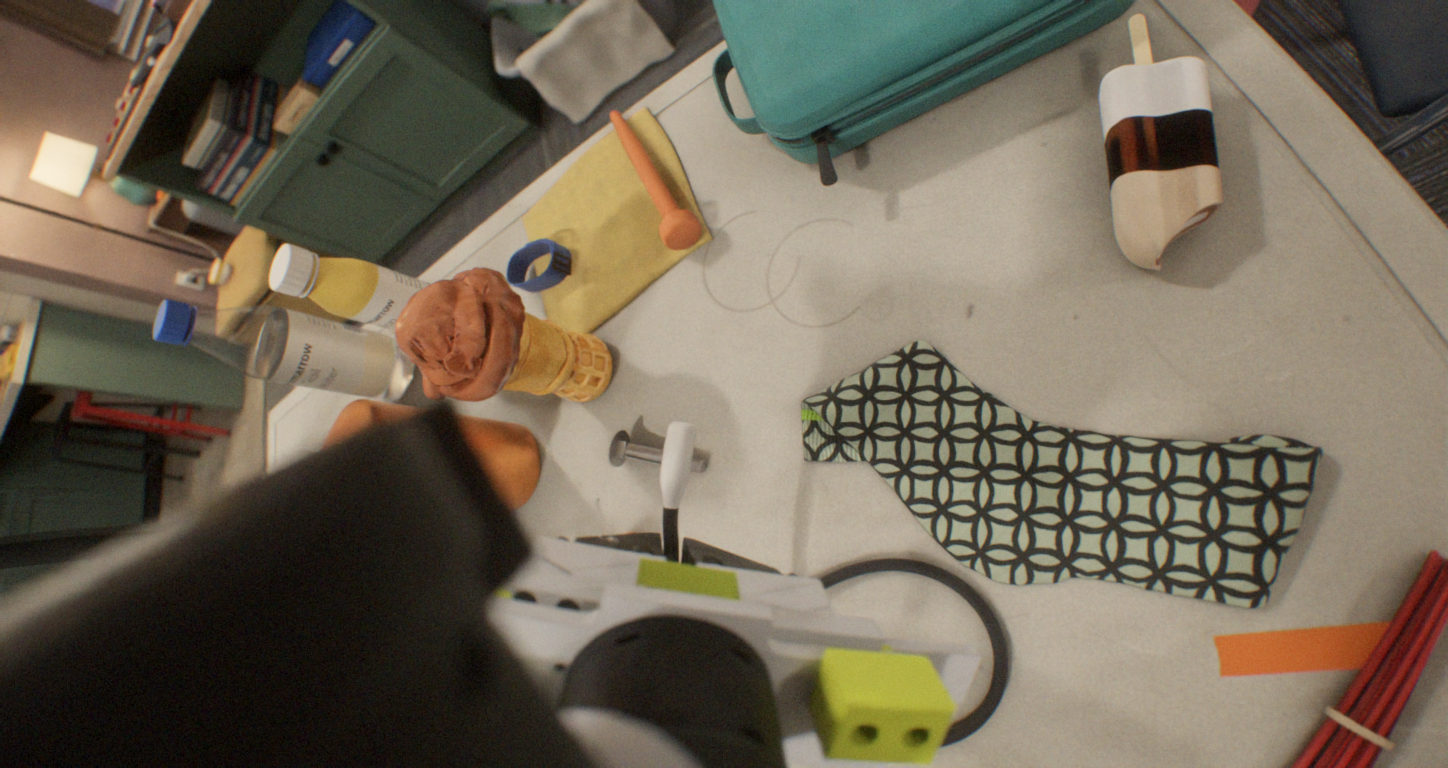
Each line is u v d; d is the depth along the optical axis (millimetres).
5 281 1862
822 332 324
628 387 388
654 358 381
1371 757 165
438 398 58
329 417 605
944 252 297
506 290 308
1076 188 267
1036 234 274
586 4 1304
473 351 286
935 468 275
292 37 1438
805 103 286
